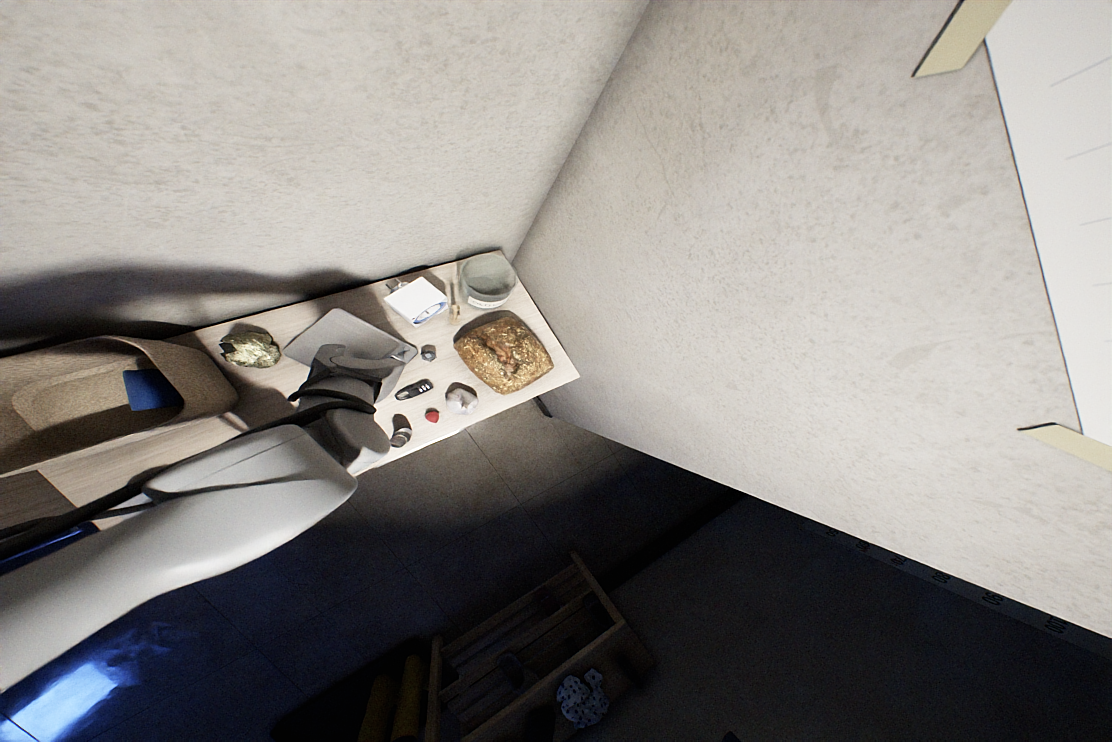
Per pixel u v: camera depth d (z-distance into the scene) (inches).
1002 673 30.31
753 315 10.83
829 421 10.84
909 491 9.98
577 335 24.10
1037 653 30.71
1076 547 7.46
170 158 7.39
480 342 17.68
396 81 7.60
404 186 11.55
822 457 11.98
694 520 64.50
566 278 20.19
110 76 5.59
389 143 9.36
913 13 5.18
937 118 5.57
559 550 56.64
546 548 55.85
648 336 16.59
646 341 17.01
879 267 7.39
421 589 49.12
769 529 56.02
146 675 38.82
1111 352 5.51
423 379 19.49
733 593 47.32
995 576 9.36
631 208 12.44
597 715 35.83
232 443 5.39
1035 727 26.79
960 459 8.33
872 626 37.43
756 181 8.41
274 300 16.78
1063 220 5.15
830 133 6.76
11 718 35.20
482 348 17.59
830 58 6.16
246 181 8.80
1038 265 5.61
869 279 7.68
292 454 5.93
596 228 14.89
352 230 13.08
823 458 11.97
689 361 15.05
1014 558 8.67
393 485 48.03
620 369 21.53
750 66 7.17
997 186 5.48
